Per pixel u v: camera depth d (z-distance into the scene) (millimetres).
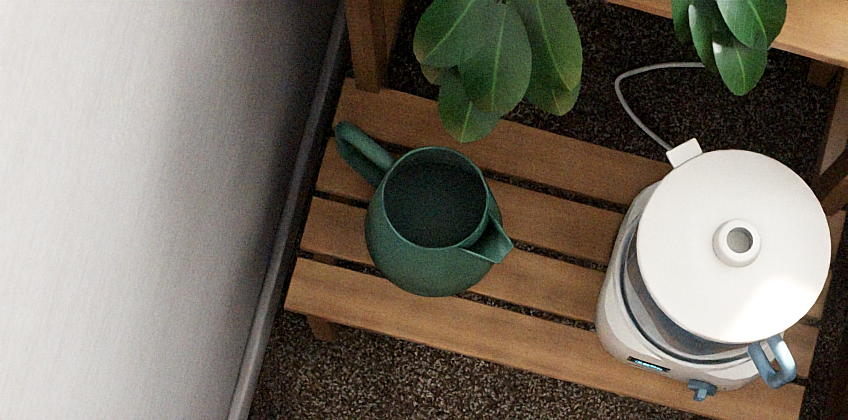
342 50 2074
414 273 1763
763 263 1603
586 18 2165
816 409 2163
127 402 1395
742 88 1320
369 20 1609
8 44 869
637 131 2157
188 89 1324
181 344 1573
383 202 1686
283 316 2082
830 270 1895
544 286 1852
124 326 1310
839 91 1929
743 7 1280
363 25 1627
